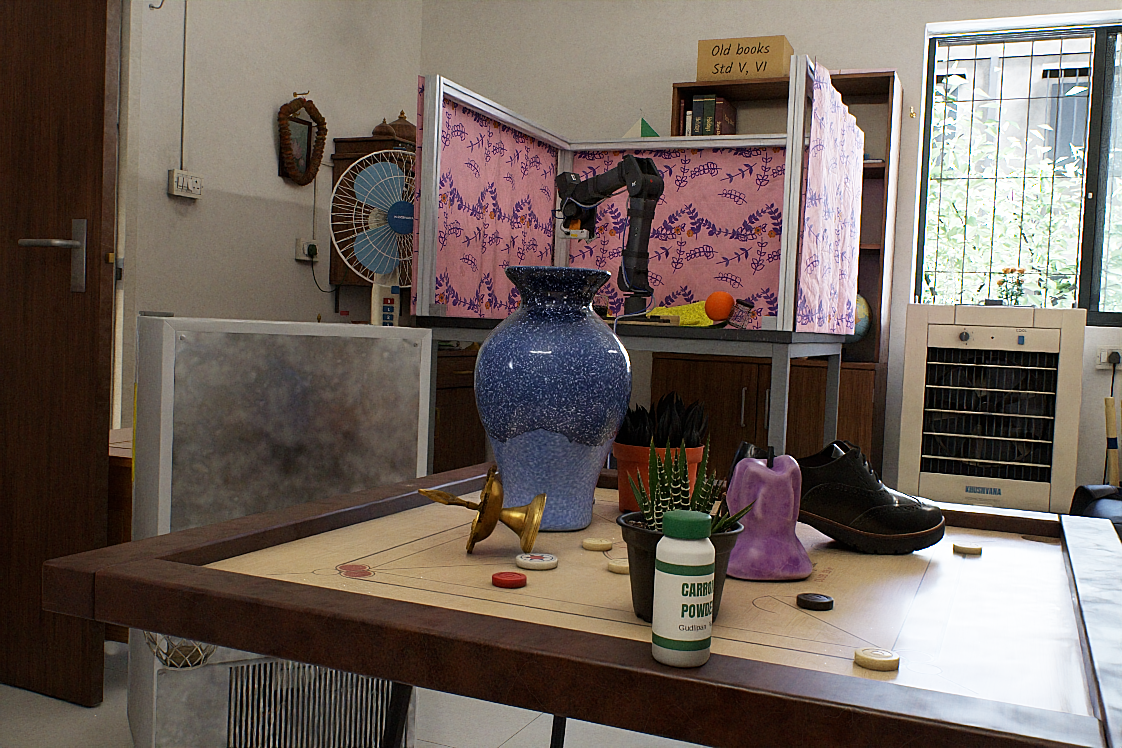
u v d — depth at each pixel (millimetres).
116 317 3424
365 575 963
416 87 4968
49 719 2209
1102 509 2910
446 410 4488
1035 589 1022
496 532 1184
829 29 4226
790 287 2653
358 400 1939
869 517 1152
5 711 2241
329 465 1921
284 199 4137
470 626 745
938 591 997
